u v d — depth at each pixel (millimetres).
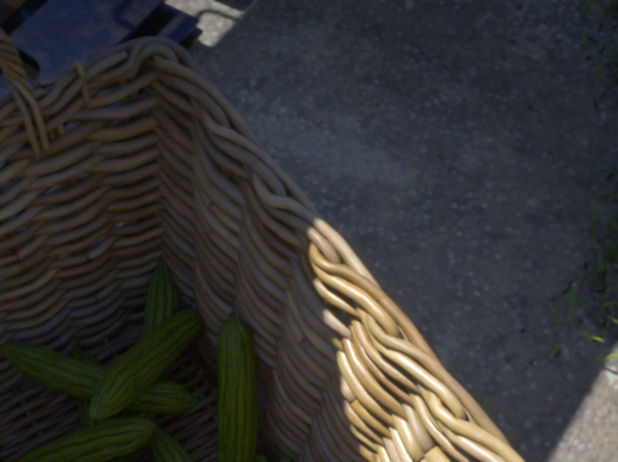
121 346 900
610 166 1012
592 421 881
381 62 1082
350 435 671
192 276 831
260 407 828
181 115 683
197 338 908
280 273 656
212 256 753
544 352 914
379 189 1003
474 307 937
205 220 728
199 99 643
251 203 638
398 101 1056
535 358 911
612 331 923
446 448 547
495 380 901
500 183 1004
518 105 1051
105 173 742
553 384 898
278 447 817
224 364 746
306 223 592
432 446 569
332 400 668
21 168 691
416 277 953
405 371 576
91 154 722
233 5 1125
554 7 1116
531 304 938
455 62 1080
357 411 630
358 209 991
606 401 890
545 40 1093
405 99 1057
